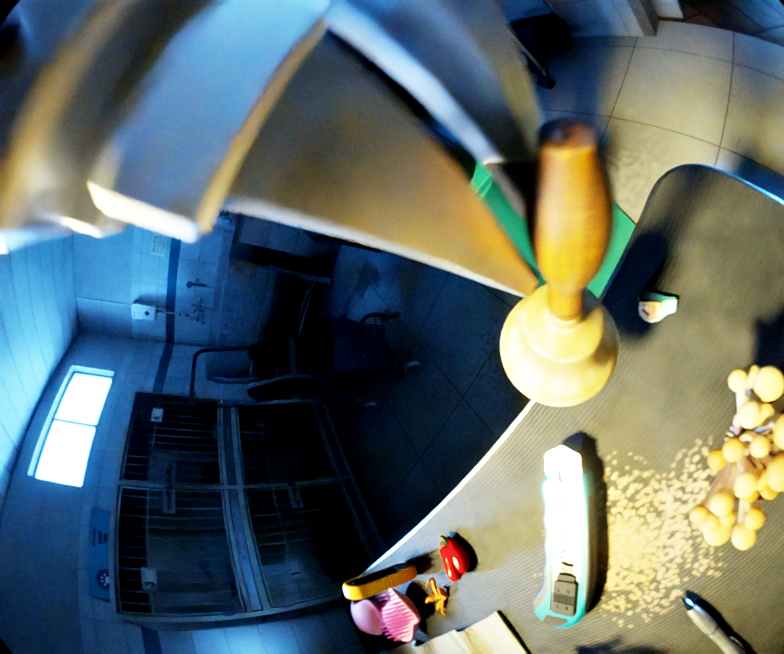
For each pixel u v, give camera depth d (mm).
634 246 182
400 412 1431
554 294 97
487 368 1030
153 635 561
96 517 659
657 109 492
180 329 2466
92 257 1619
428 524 338
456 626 256
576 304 98
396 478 1390
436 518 328
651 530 134
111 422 1445
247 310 2134
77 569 542
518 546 229
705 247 130
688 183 136
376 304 1749
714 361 123
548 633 165
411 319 1445
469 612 249
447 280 1261
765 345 88
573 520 180
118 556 554
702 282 134
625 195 634
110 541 575
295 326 2614
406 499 1302
